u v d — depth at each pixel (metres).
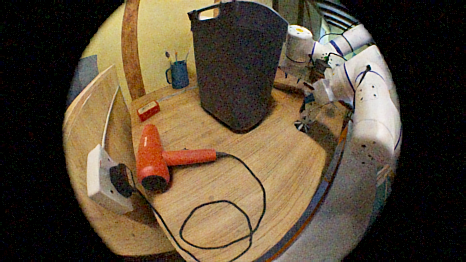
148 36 0.369
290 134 0.407
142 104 0.497
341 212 0.215
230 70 0.252
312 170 0.306
